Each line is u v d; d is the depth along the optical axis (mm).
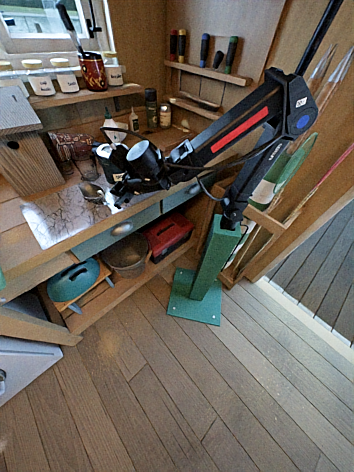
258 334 1167
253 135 801
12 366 733
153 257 1150
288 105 312
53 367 1006
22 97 497
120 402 930
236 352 1097
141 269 1120
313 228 823
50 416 885
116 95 770
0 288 393
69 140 674
